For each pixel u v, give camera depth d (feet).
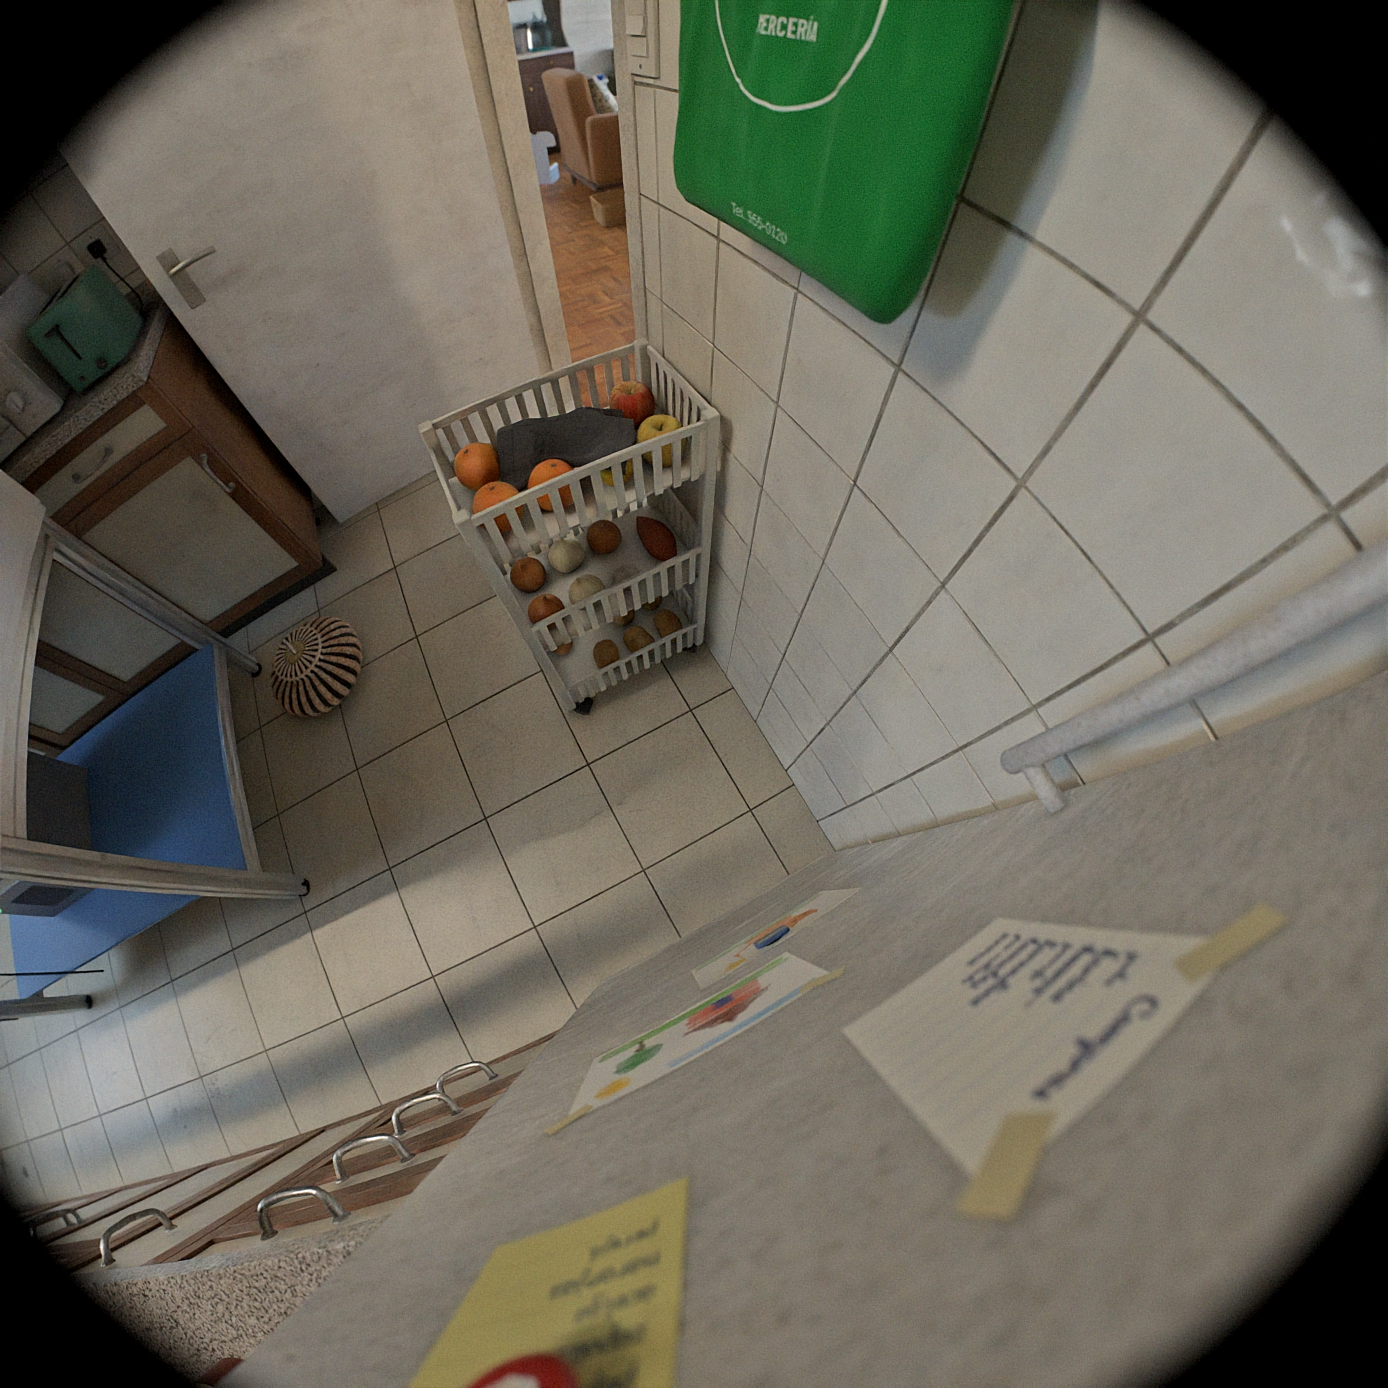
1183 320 0.550
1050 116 0.499
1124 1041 0.328
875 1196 0.342
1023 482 1.078
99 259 1.928
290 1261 0.713
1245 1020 0.243
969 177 0.711
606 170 7.462
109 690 3.843
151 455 2.623
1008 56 0.470
